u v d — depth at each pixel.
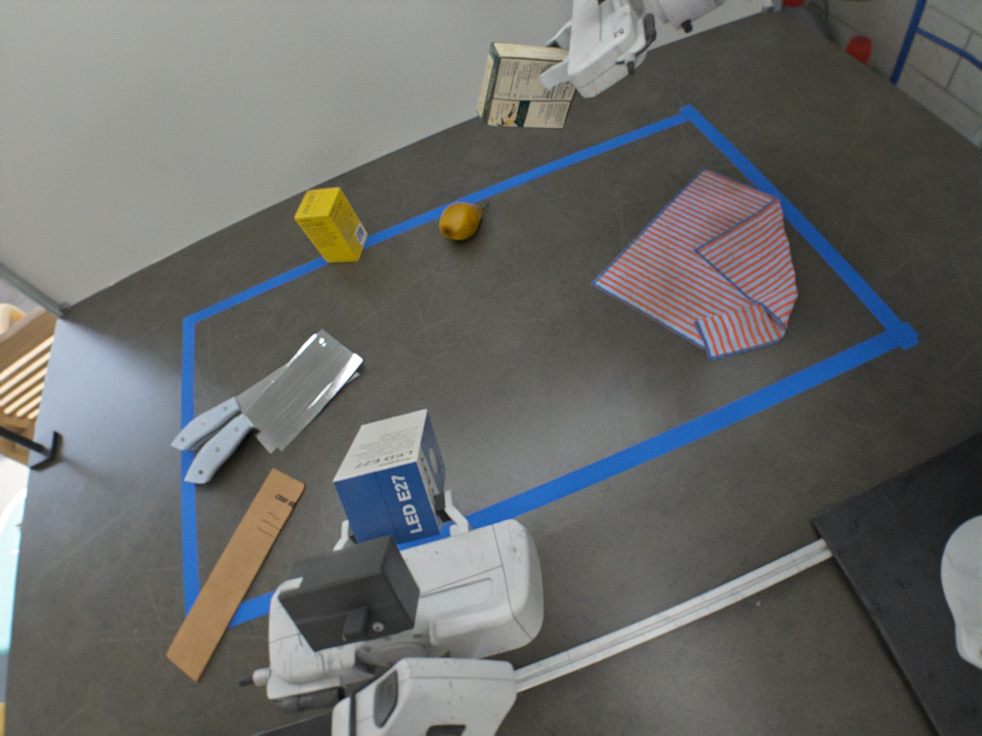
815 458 0.576
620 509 0.600
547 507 0.620
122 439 0.829
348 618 0.267
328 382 0.766
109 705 0.604
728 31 1.026
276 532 0.677
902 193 0.730
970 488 0.495
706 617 0.523
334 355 0.772
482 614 0.305
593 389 0.685
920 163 0.750
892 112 0.816
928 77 1.429
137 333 0.956
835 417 0.594
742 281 0.713
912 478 0.516
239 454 0.759
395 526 0.386
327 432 0.743
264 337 0.868
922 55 1.414
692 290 0.725
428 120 1.024
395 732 0.242
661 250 0.772
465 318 0.791
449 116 1.032
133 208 0.949
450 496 0.397
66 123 0.783
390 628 0.279
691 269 0.743
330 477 0.705
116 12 0.690
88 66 0.731
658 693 0.497
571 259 0.803
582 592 0.564
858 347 0.629
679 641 0.517
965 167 0.727
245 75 0.837
